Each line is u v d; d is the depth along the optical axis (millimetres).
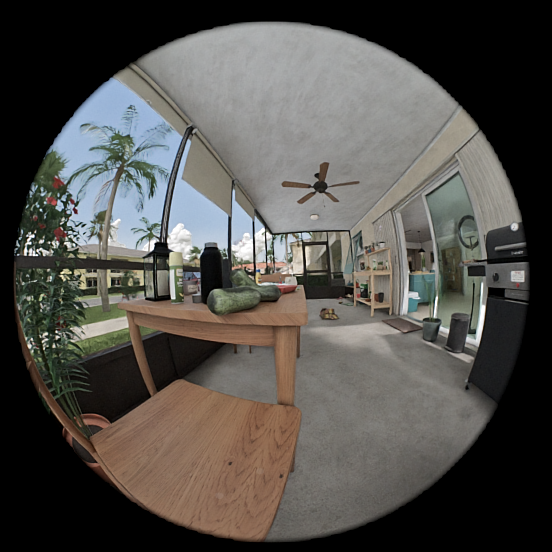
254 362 1370
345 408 656
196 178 1220
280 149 1535
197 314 353
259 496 77
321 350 1528
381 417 490
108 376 412
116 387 435
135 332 489
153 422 198
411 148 944
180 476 86
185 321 417
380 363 1035
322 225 4732
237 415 289
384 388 718
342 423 546
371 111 684
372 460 255
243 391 925
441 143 501
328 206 3295
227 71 390
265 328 367
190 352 1196
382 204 2514
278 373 351
